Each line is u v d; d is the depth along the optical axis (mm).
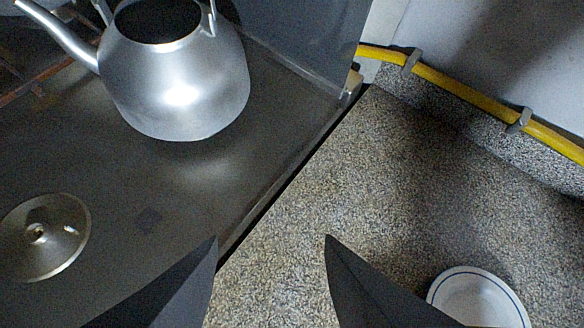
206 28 350
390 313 73
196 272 94
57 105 467
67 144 440
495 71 391
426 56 433
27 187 408
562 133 397
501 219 428
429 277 385
